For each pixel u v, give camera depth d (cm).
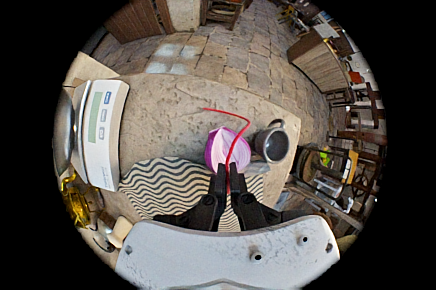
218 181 7.0
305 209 161.1
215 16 54.8
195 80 16.0
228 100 17.5
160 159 16.6
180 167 17.4
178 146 17.1
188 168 17.7
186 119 16.8
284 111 19.6
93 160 8.0
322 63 53.6
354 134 69.6
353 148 122.2
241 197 5.8
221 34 81.5
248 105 18.1
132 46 58.0
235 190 6.0
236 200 6.0
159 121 16.0
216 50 85.4
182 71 84.2
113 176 12.1
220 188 6.3
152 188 17.0
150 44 66.8
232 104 17.7
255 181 20.3
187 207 18.7
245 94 17.8
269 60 96.7
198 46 81.2
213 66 88.5
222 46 85.3
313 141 125.6
